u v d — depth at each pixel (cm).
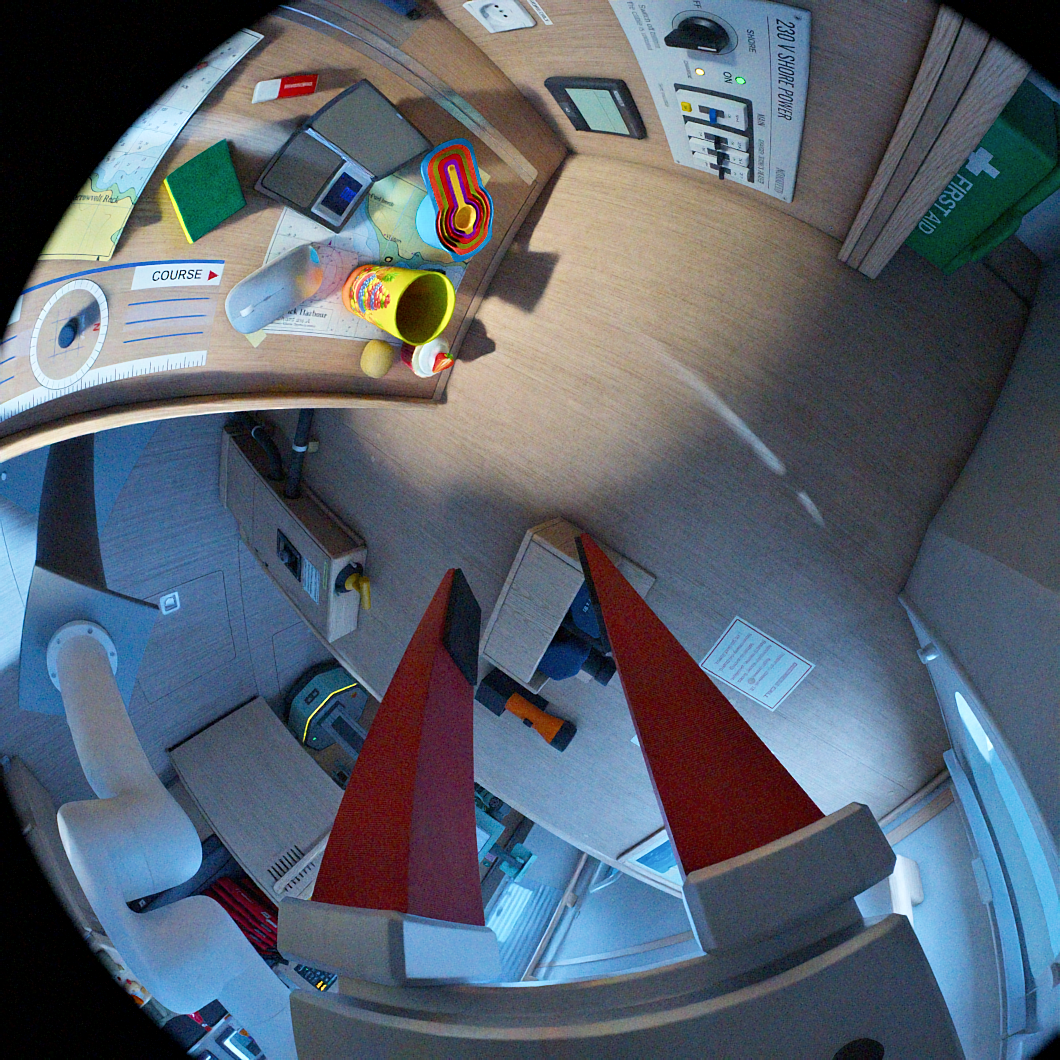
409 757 5.9
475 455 58.2
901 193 17.0
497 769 79.9
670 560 53.3
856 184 21.5
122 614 20.7
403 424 61.1
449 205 29.0
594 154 37.3
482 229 35.4
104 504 39.5
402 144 18.2
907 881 35.2
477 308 50.6
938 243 21.6
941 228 19.3
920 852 40.9
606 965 91.8
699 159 28.9
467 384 55.1
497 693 63.8
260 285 19.5
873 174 18.6
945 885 31.2
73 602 12.5
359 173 19.6
